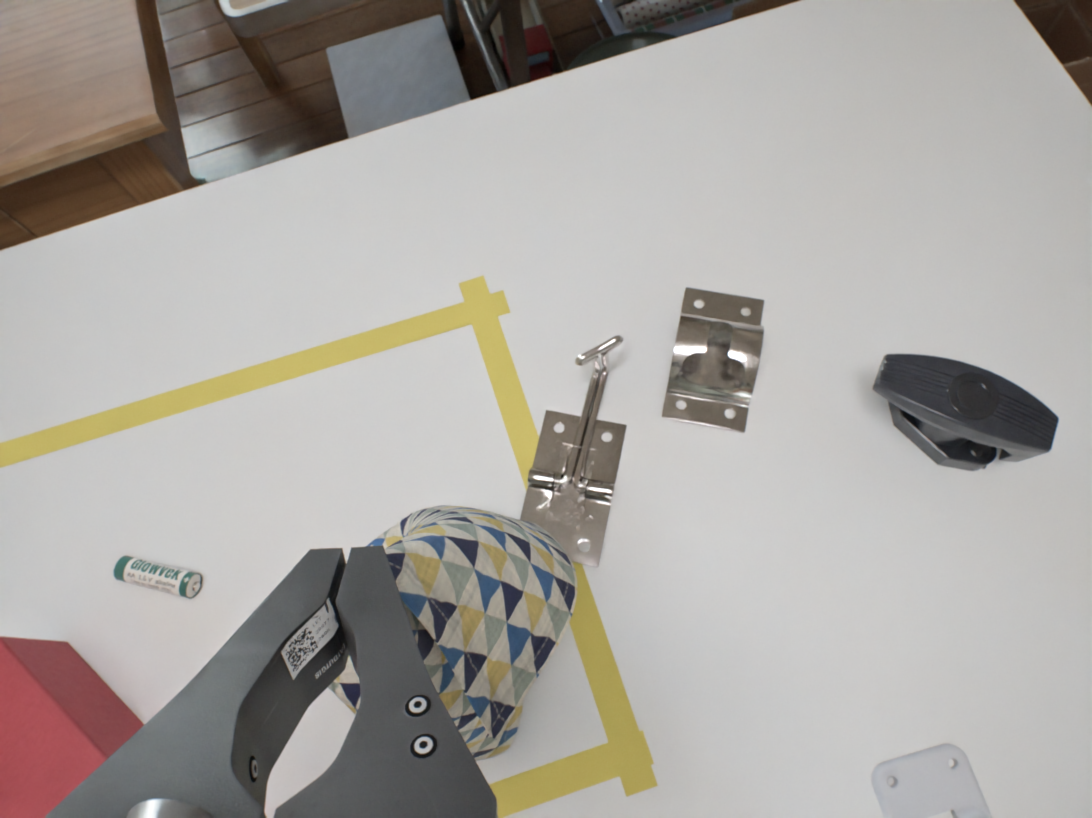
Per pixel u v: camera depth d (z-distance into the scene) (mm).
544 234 499
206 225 521
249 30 589
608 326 474
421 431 459
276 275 503
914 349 455
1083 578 404
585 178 512
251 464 459
